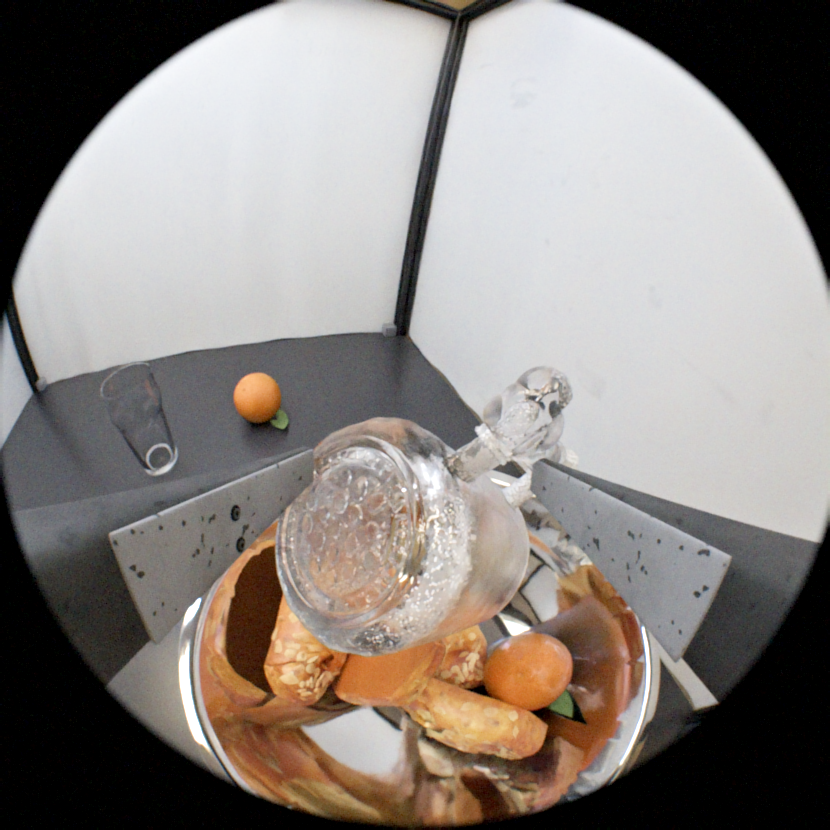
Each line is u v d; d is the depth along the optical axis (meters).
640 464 0.282
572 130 0.251
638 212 0.229
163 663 0.143
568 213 0.307
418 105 0.441
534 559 0.282
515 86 0.290
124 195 0.288
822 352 0.079
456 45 0.325
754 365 0.151
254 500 0.062
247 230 0.488
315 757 0.107
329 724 0.148
